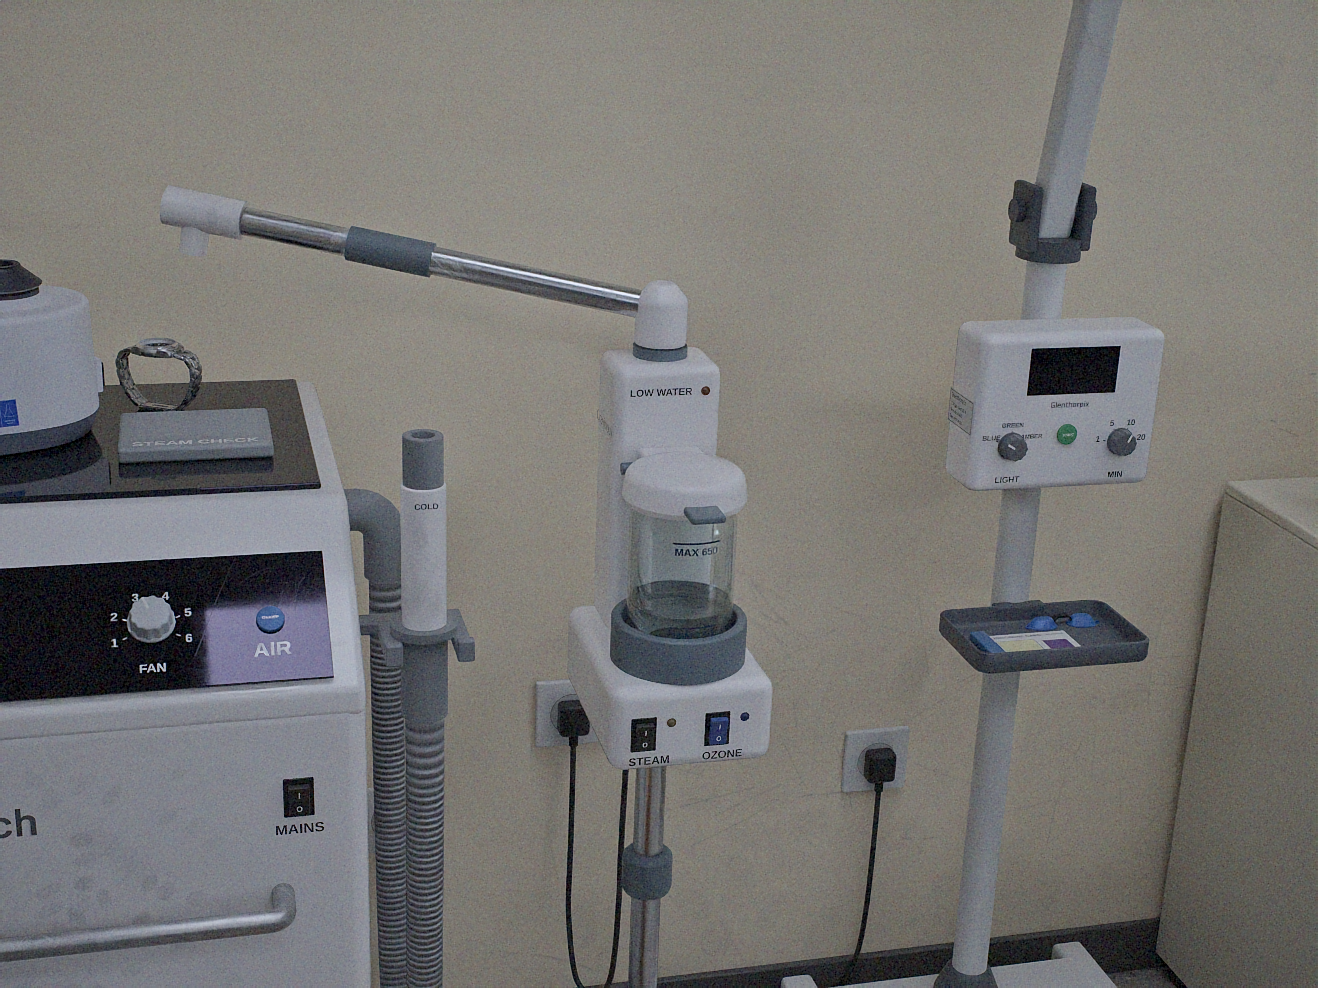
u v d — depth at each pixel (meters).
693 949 2.272
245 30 1.771
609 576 1.730
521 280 1.674
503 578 2.036
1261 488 2.198
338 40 1.796
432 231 1.884
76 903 1.398
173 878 1.412
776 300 2.008
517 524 2.018
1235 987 2.256
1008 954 2.388
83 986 1.423
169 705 1.364
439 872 1.556
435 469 1.423
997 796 2.076
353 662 1.410
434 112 1.844
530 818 2.149
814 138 1.956
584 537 2.045
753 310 2.005
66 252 1.798
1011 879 2.363
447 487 1.983
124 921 1.413
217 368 1.875
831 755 2.227
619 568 1.723
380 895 1.860
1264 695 2.162
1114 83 2.024
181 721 1.370
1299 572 2.081
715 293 1.987
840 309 2.031
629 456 1.687
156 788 1.383
